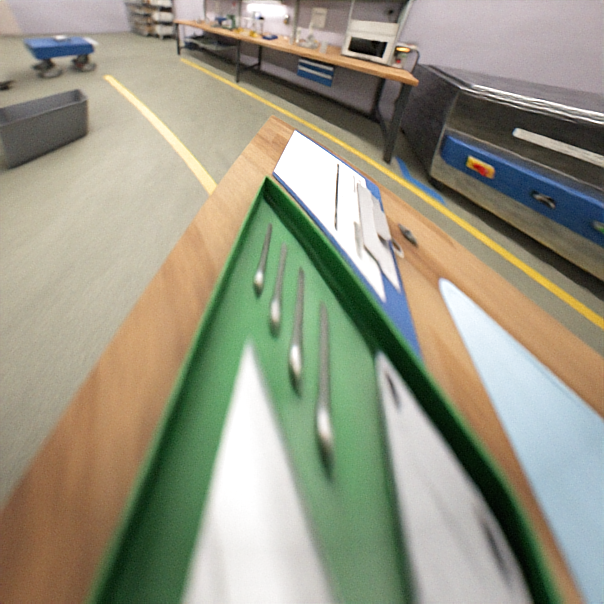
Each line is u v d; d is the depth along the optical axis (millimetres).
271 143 452
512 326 299
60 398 685
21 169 1223
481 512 201
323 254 276
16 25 3915
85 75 2310
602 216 961
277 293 251
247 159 402
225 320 242
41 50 2130
